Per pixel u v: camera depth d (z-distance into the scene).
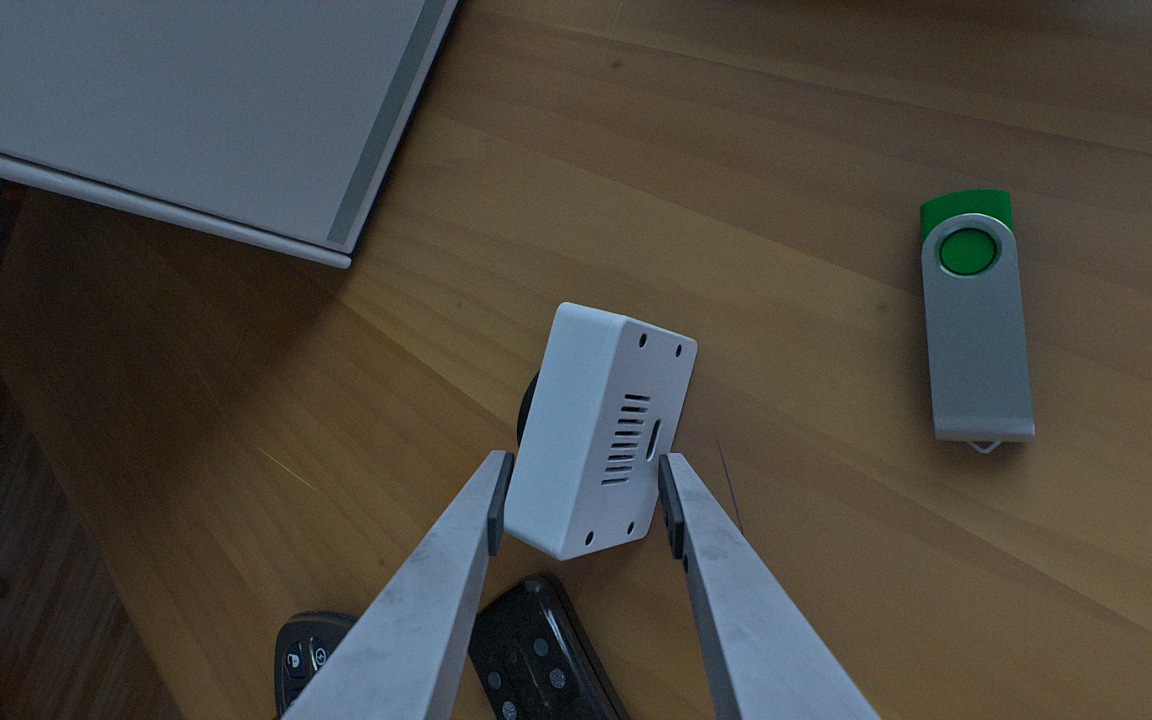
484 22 0.238
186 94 0.186
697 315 0.175
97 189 0.180
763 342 0.164
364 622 0.100
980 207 0.134
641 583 0.172
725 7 0.183
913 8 0.155
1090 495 0.124
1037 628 0.126
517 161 0.219
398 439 0.231
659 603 0.169
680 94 0.187
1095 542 0.123
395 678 0.089
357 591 0.231
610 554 0.178
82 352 0.392
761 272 0.166
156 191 0.191
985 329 0.128
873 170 0.155
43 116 0.165
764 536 0.156
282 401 0.273
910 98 0.153
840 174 0.159
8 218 2.795
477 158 0.230
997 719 0.127
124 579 0.324
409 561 0.117
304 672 0.221
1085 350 0.128
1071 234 0.132
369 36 0.218
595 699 0.164
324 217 0.235
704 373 0.171
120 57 0.171
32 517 2.203
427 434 0.223
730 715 0.089
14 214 2.761
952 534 0.135
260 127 0.205
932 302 0.134
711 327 0.172
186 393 0.318
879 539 0.143
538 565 0.191
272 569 0.260
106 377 0.369
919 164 0.149
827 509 0.150
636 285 0.186
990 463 0.134
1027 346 0.133
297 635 0.226
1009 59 0.142
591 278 0.195
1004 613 0.129
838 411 0.151
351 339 0.253
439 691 0.091
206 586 0.284
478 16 0.240
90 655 1.842
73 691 1.862
